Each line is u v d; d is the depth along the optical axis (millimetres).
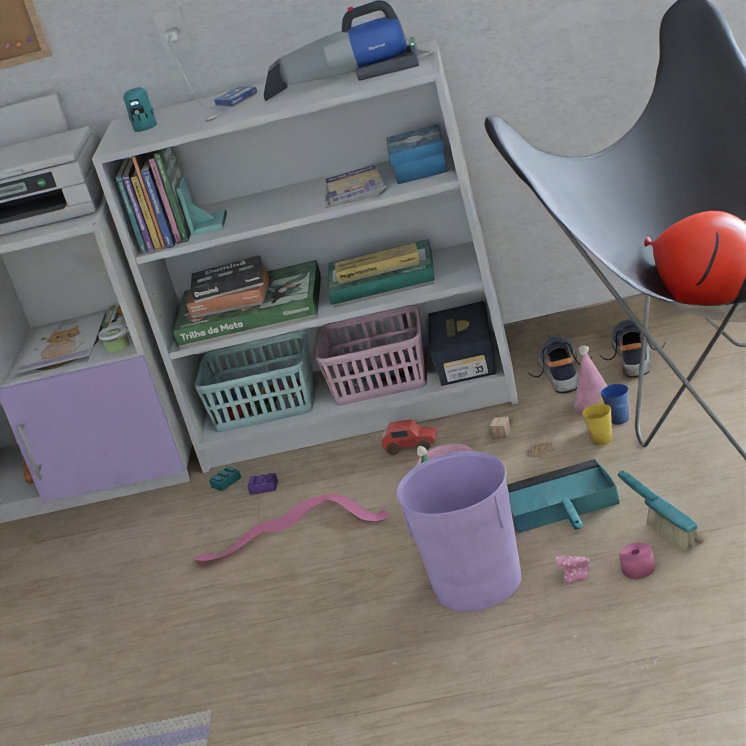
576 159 3473
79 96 3905
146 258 3773
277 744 2984
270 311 3848
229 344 3883
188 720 3115
